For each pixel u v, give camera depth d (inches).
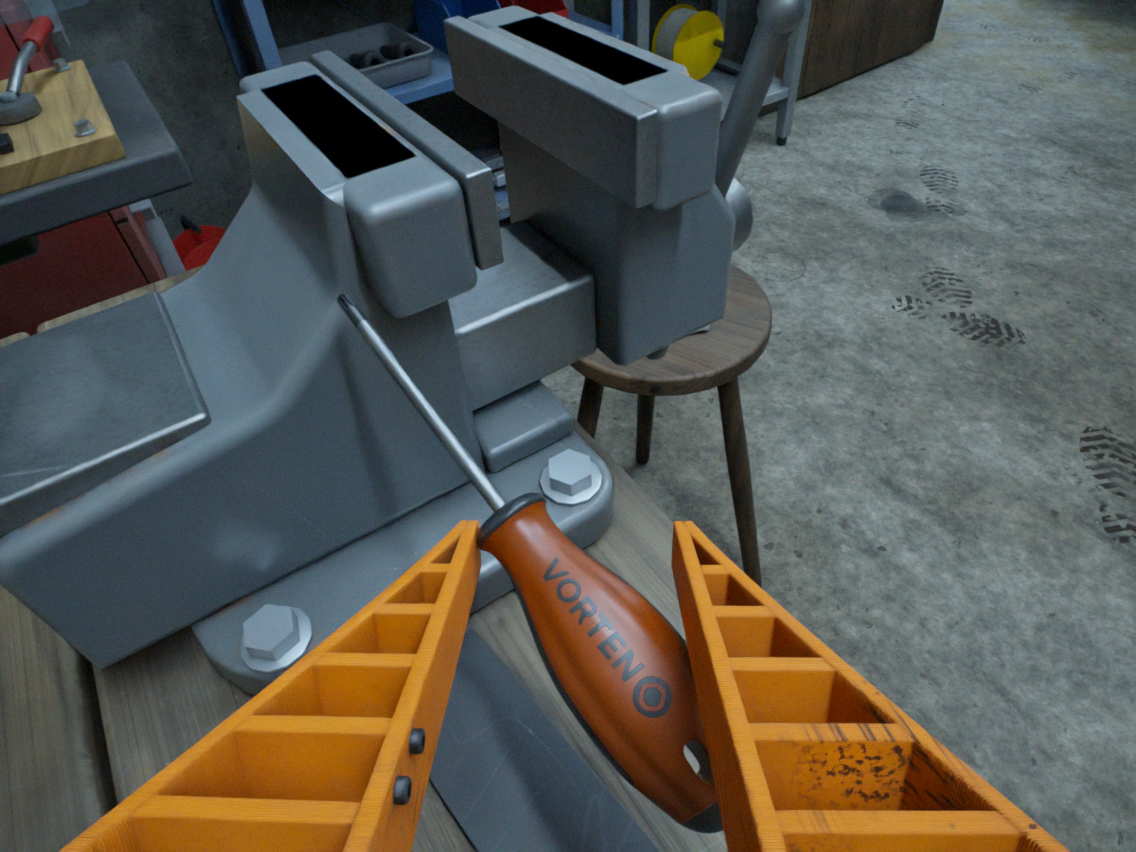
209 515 8.44
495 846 7.98
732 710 3.89
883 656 45.88
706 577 5.36
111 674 9.99
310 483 9.02
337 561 10.05
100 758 9.43
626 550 10.88
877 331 68.44
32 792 8.92
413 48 67.81
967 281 73.04
